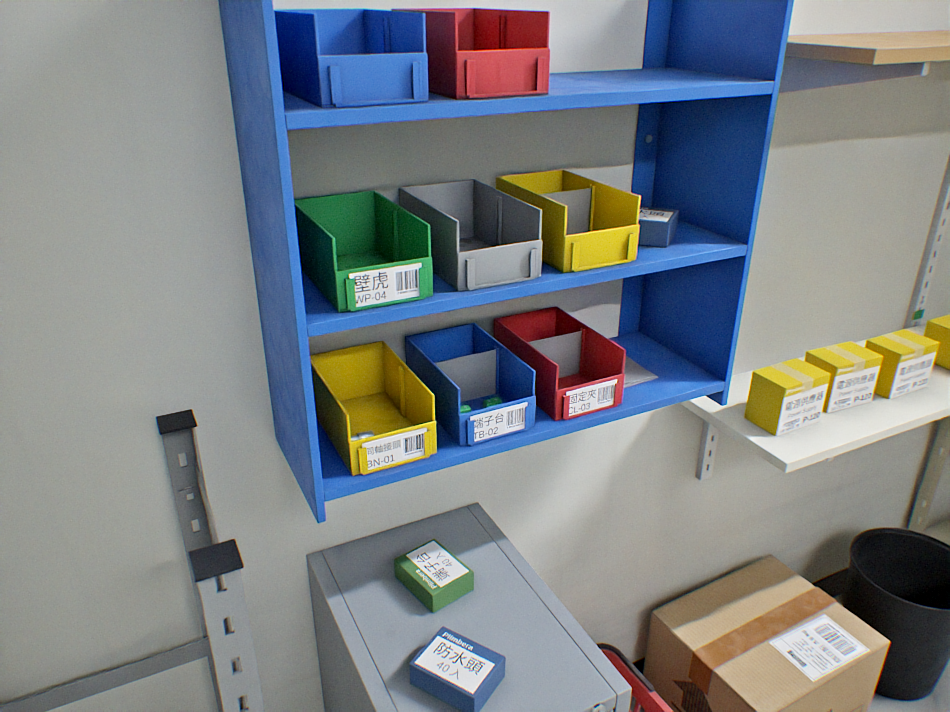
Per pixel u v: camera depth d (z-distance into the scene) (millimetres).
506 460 1208
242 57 723
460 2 890
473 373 996
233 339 925
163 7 758
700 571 1578
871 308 1490
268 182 727
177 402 924
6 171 752
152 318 872
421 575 1009
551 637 955
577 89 818
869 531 1676
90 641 998
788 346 1419
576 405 969
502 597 1018
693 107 1018
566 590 1403
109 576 974
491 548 1107
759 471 1534
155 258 848
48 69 735
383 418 967
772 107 906
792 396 1143
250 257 896
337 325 759
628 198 908
